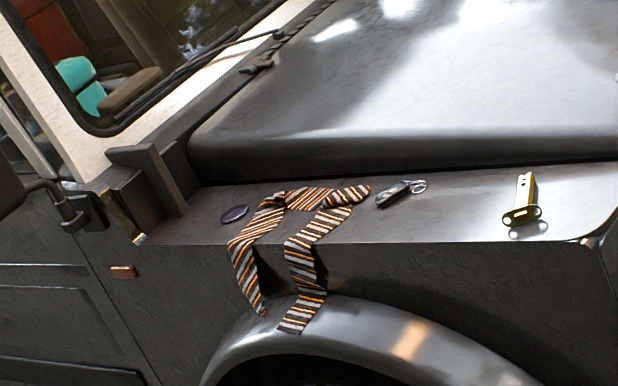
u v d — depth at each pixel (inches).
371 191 85.55
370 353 79.56
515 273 72.32
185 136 100.69
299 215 87.48
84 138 98.80
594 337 71.29
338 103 93.18
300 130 92.05
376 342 79.75
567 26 87.47
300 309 85.13
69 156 97.68
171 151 98.97
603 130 74.30
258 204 92.53
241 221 91.19
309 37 106.12
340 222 83.31
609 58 81.28
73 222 96.51
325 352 81.83
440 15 98.24
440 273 76.38
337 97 94.19
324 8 112.62
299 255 83.79
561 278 70.24
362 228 81.20
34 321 114.94
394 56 96.20
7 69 98.09
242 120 98.09
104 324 106.99
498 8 94.67
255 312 90.13
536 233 70.51
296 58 103.96
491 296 74.73
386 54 96.98
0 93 101.02
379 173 88.83
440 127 83.15
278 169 94.14
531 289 72.26
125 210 96.58
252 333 87.73
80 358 113.80
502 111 81.28
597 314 70.09
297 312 84.98
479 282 74.68
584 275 68.99
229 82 105.46
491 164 80.40
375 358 79.27
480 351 77.60
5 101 101.00
